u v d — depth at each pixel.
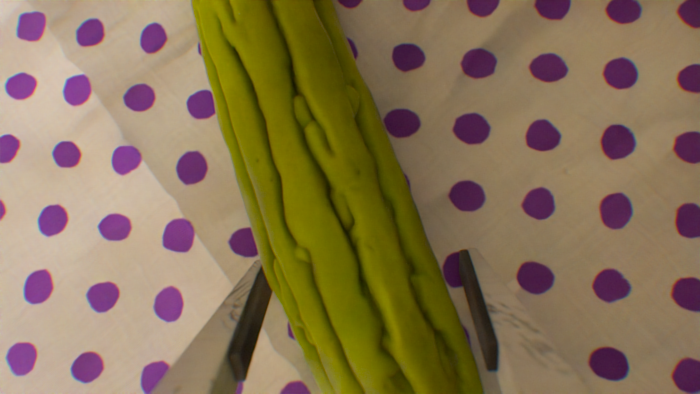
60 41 0.151
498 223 0.132
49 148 0.147
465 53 0.141
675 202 0.129
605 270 0.128
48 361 0.136
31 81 0.151
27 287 0.140
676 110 0.133
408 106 0.140
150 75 0.148
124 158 0.143
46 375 0.136
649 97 0.135
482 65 0.140
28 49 0.152
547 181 0.133
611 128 0.134
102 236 0.141
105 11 0.153
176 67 0.148
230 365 0.092
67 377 0.135
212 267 0.135
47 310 0.139
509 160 0.135
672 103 0.134
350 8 0.147
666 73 0.135
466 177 0.135
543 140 0.135
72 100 0.148
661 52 0.137
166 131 0.144
